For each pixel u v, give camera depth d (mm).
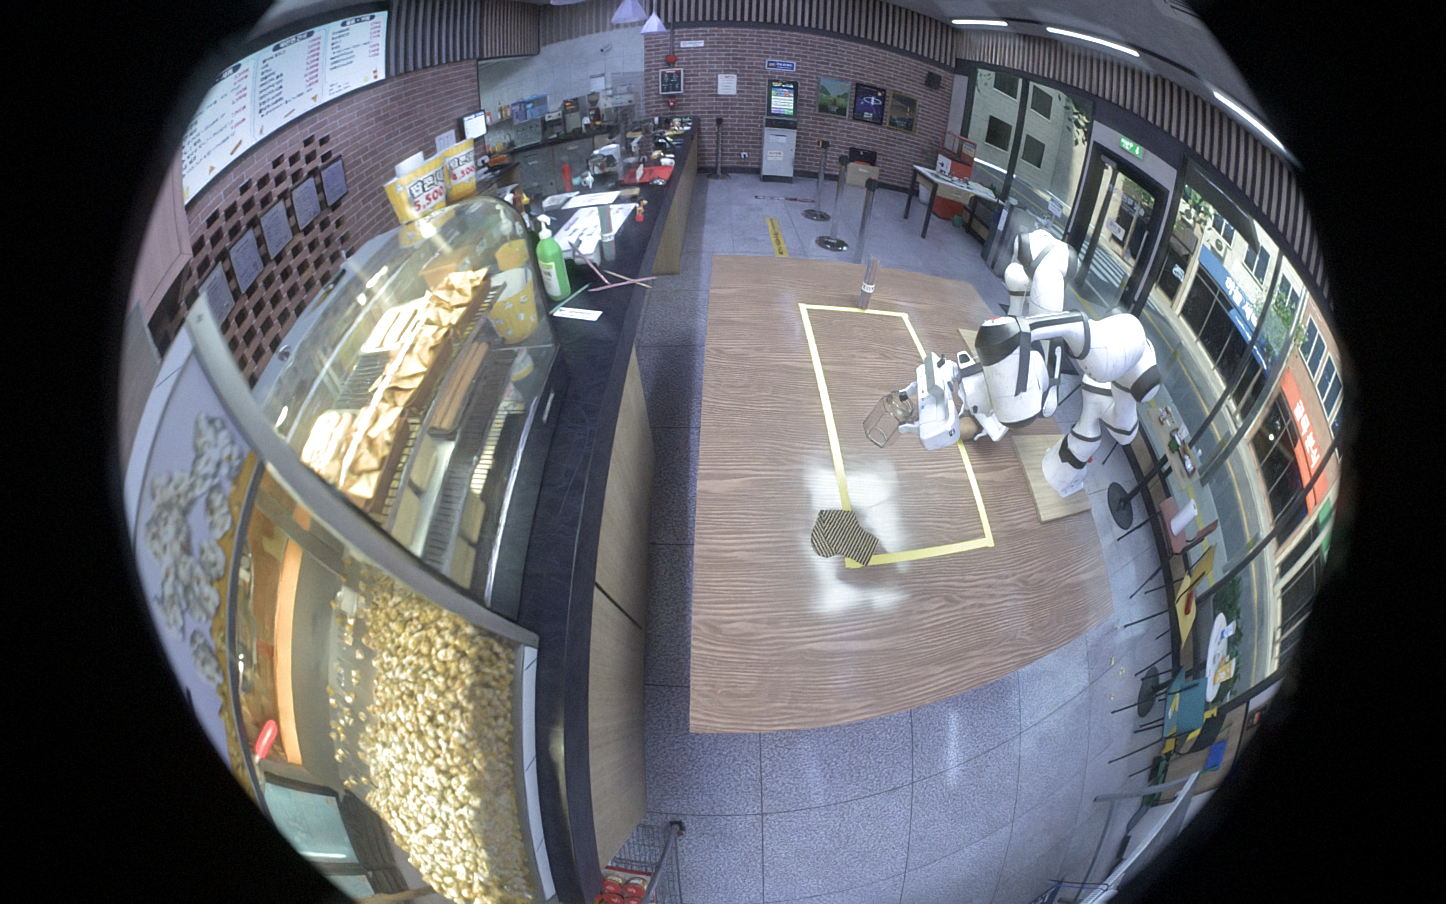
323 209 988
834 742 1047
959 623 701
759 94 3888
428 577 296
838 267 1630
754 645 704
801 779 942
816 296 1465
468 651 363
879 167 4656
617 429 1119
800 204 4064
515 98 3439
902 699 600
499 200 565
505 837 186
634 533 1302
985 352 513
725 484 948
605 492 902
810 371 1199
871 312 1418
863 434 1051
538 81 3319
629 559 1197
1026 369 475
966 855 421
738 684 647
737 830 774
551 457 797
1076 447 799
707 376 1174
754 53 3373
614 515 1049
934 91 3480
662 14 2773
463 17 1182
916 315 1432
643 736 1046
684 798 881
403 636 353
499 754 319
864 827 730
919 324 1394
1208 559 495
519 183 3188
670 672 1252
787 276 1552
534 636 526
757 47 3294
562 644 550
